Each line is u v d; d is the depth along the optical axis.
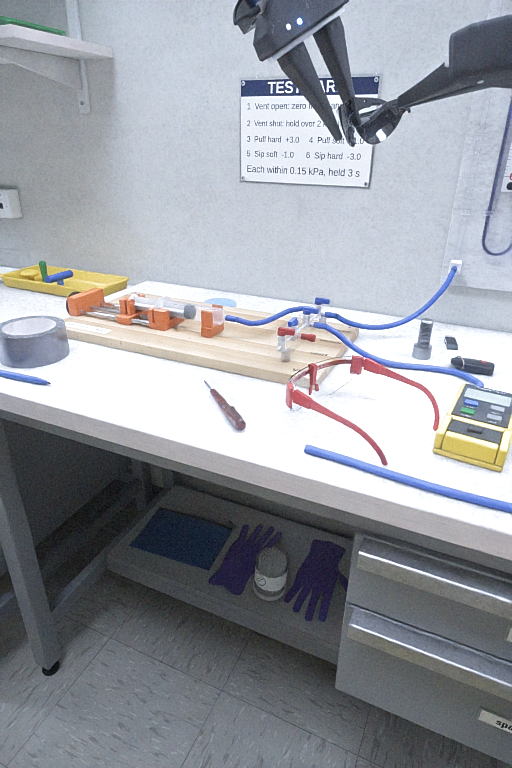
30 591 0.996
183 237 1.168
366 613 0.625
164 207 1.156
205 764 0.965
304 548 1.234
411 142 0.894
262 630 1.079
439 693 0.630
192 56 0.993
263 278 1.125
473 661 0.570
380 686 0.671
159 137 1.091
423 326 0.811
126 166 1.154
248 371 0.757
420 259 0.968
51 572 1.217
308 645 1.035
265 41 0.542
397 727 1.030
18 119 1.226
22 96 1.195
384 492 0.517
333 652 1.011
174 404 0.679
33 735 1.007
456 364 0.790
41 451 1.153
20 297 1.180
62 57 1.045
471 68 0.440
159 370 0.777
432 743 1.004
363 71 0.881
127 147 1.134
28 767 0.956
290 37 0.542
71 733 1.012
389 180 0.935
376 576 0.595
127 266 1.269
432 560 0.549
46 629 1.063
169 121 1.067
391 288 1.014
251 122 0.992
